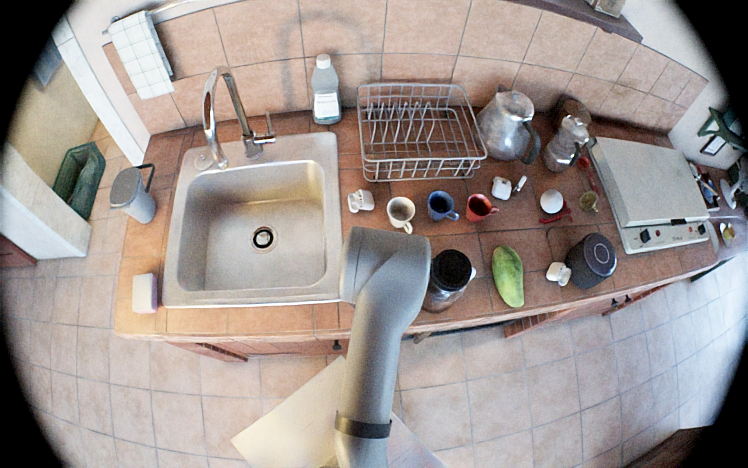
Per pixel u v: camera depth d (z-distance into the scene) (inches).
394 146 37.05
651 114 39.38
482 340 64.18
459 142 36.90
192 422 54.47
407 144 37.25
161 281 29.85
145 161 35.41
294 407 27.02
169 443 51.88
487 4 26.43
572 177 37.09
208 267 37.25
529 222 34.23
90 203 70.20
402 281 10.70
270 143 34.15
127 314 28.19
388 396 9.66
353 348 10.30
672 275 32.69
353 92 36.98
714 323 65.43
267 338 29.44
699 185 48.81
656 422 55.20
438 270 24.20
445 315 30.13
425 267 10.79
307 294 30.22
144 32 21.73
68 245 59.39
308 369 60.75
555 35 29.14
